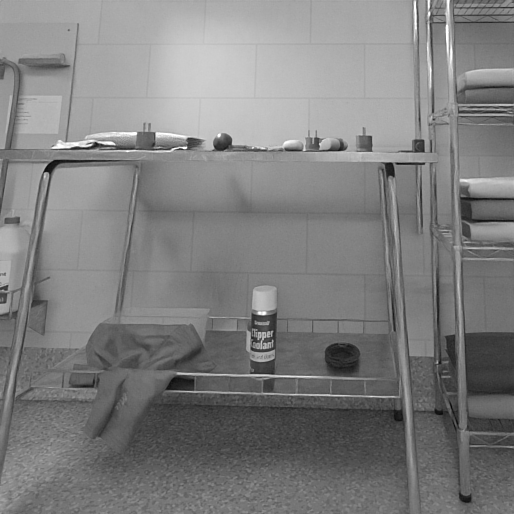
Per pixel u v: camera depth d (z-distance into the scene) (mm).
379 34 1815
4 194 1766
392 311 1561
